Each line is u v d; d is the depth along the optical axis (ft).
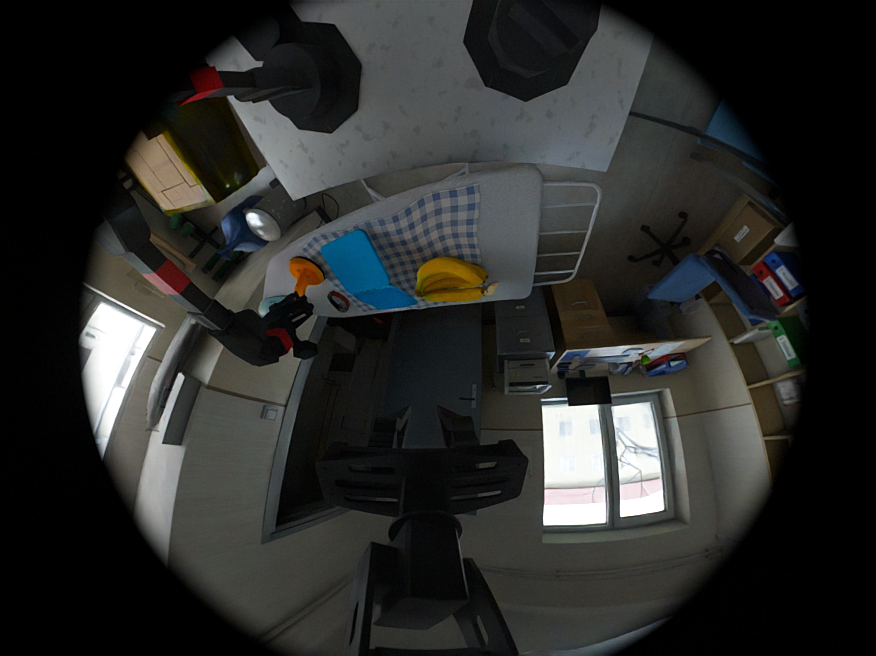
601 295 5.514
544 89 0.651
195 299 0.432
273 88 0.393
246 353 0.725
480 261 1.448
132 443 1.640
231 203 3.105
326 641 1.425
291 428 2.777
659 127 1.457
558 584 2.870
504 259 1.408
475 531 4.333
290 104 0.599
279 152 0.990
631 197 2.651
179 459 1.186
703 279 2.335
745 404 2.144
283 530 2.021
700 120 1.049
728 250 2.169
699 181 1.805
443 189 0.963
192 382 1.599
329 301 2.004
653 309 4.350
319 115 0.774
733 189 1.532
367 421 7.125
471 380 5.428
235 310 2.369
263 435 2.273
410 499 0.281
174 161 1.104
